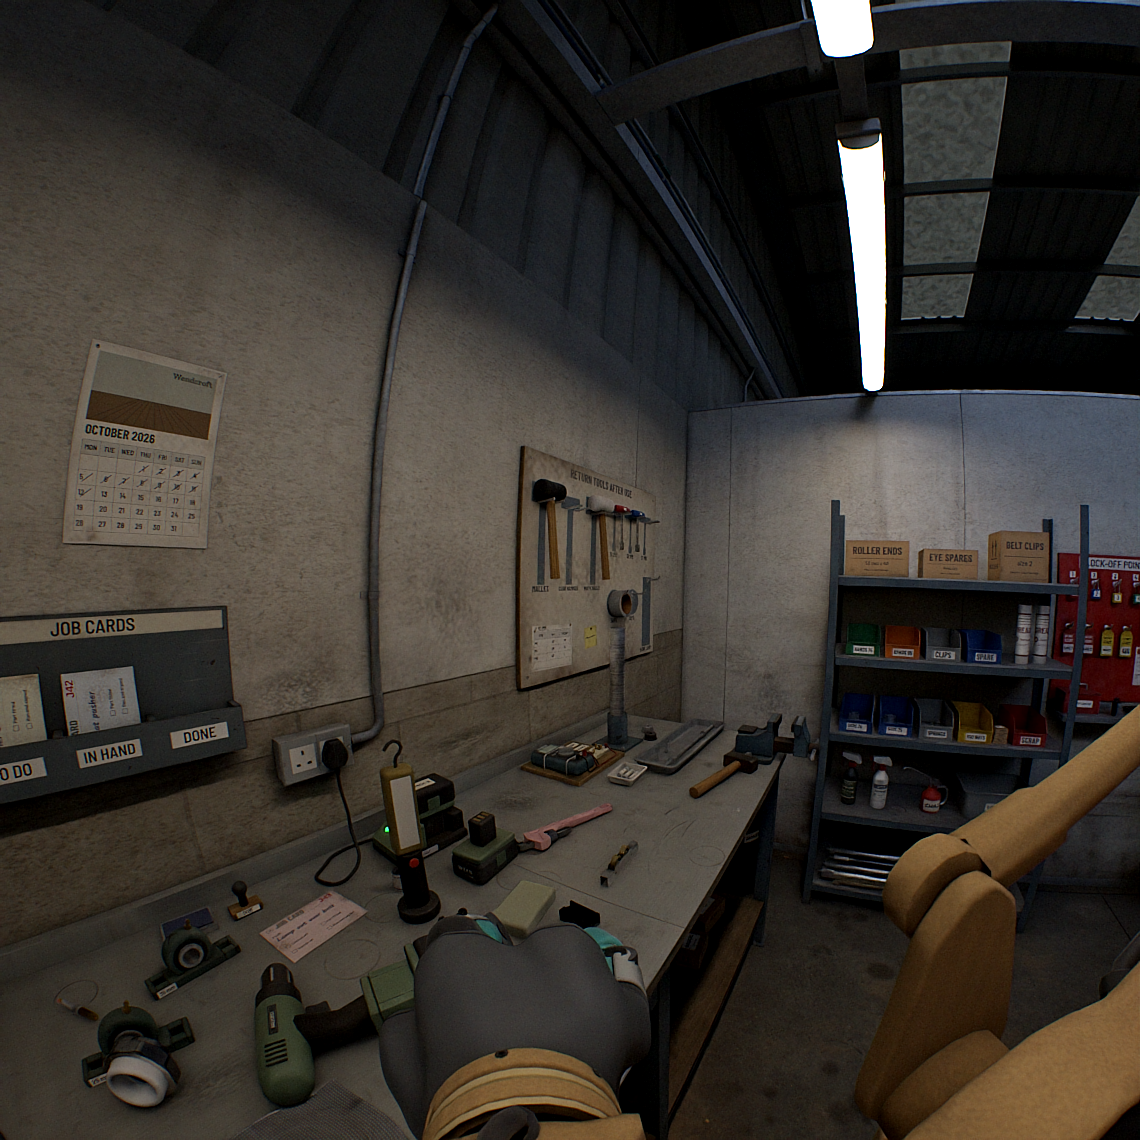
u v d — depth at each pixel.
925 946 0.073
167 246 0.369
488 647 1.158
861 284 1.055
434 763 0.989
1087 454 1.584
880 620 2.011
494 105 0.953
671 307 2.204
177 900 0.430
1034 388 6.875
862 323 1.260
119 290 0.328
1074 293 4.516
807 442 2.100
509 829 0.895
